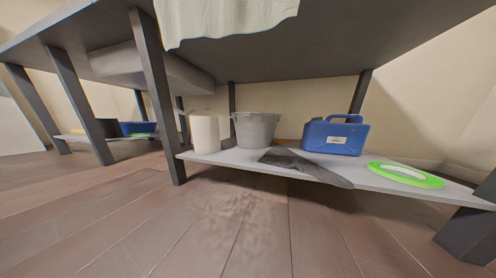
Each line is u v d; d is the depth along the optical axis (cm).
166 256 20.8
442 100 53.7
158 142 114.6
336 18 27.2
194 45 38.6
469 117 52.7
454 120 54.5
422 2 23.1
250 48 39.5
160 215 29.5
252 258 20.8
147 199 35.1
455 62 49.1
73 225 26.3
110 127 60.9
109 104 127.0
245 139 47.2
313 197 37.9
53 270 18.6
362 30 30.5
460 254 21.1
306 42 35.8
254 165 31.5
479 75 48.3
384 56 42.3
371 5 24.0
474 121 51.9
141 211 30.6
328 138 41.6
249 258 20.8
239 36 33.9
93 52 43.2
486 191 19.3
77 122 108.4
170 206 32.6
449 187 22.9
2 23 76.1
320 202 35.6
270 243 23.4
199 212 30.8
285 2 11.4
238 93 82.8
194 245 22.8
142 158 69.5
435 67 51.2
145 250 21.7
